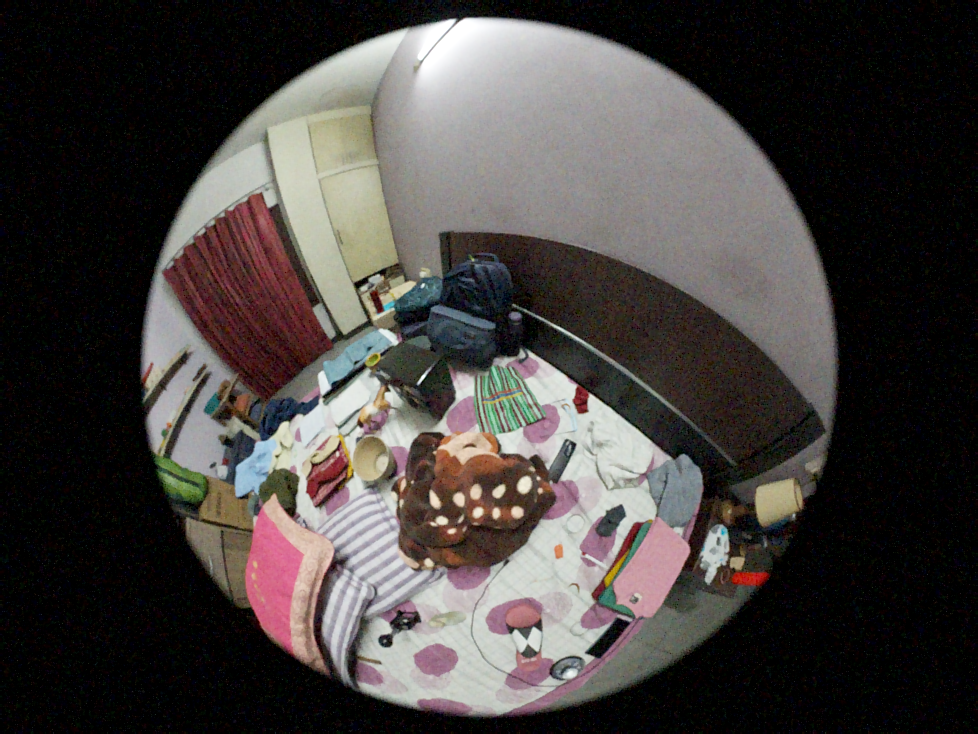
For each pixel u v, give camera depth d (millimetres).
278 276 878
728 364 191
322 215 881
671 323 311
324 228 990
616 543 284
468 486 326
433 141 445
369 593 142
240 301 595
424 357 536
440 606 193
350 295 1696
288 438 497
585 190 313
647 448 445
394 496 408
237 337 686
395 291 1447
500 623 155
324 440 508
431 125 356
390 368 513
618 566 215
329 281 1390
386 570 225
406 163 683
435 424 638
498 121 249
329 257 1232
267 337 1043
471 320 682
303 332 1441
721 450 224
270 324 1015
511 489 344
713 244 137
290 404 634
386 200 1252
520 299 737
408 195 938
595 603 156
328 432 586
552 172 330
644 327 387
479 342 678
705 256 171
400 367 513
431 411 575
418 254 1415
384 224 1458
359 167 776
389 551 272
